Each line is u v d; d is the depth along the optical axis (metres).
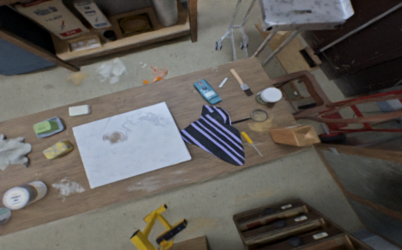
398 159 0.731
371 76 1.137
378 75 1.099
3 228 0.524
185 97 0.612
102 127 0.551
